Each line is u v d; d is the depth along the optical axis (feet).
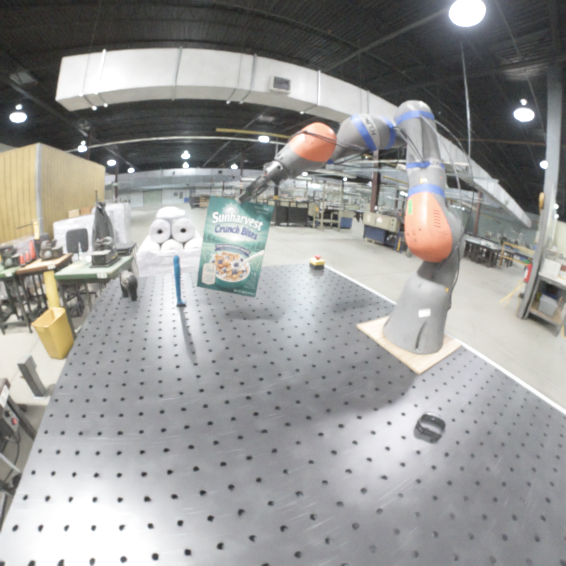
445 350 2.165
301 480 1.036
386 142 2.088
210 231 2.383
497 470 0.775
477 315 9.146
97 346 1.956
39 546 0.316
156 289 3.433
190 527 0.689
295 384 1.832
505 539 0.397
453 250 1.843
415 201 1.944
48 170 9.327
